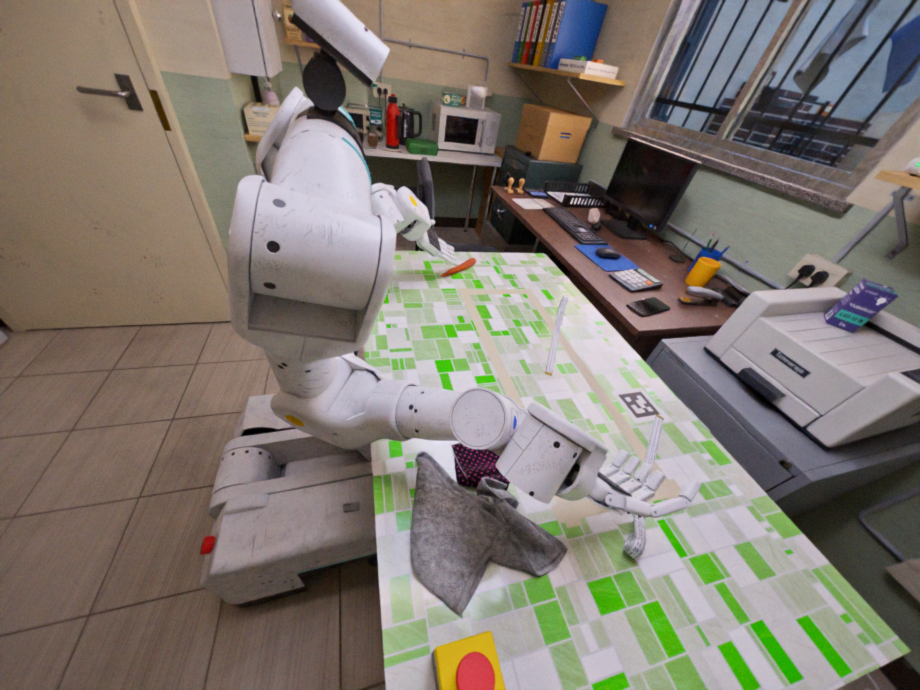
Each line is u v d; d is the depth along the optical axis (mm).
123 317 1672
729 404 841
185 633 901
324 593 1006
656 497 590
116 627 892
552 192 2007
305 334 347
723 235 1398
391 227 322
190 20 1096
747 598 488
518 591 456
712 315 1135
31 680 805
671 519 564
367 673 891
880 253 985
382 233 312
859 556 1076
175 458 1246
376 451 584
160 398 1428
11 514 1048
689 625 454
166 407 1400
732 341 917
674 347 994
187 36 1118
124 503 1113
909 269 936
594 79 1766
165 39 1111
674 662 422
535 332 914
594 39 1957
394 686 373
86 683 813
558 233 1524
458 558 460
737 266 1356
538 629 428
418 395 454
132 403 1392
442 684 341
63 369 1470
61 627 878
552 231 1533
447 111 2285
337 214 299
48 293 1512
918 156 906
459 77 2486
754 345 867
